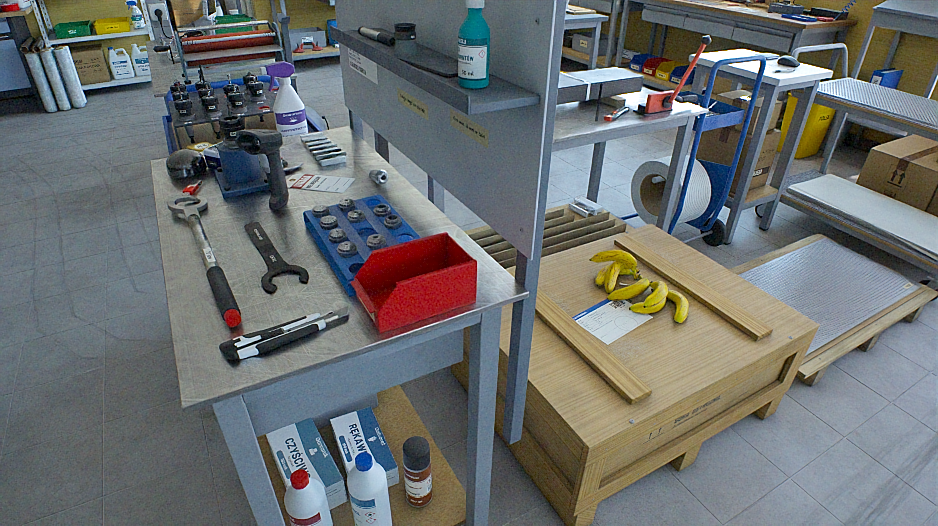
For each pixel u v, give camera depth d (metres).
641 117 1.930
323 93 4.980
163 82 2.082
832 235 2.835
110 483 1.544
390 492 1.325
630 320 1.607
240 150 1.125
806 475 1.590
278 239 0.988
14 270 2.480
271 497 0.847
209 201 1.117
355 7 1.211
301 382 0.763
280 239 0.988
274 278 0.883
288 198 1.130
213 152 1.223
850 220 2.560
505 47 0.735
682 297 1.646
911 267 2.575
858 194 2.748
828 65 3.913
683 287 1.731
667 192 2.233
